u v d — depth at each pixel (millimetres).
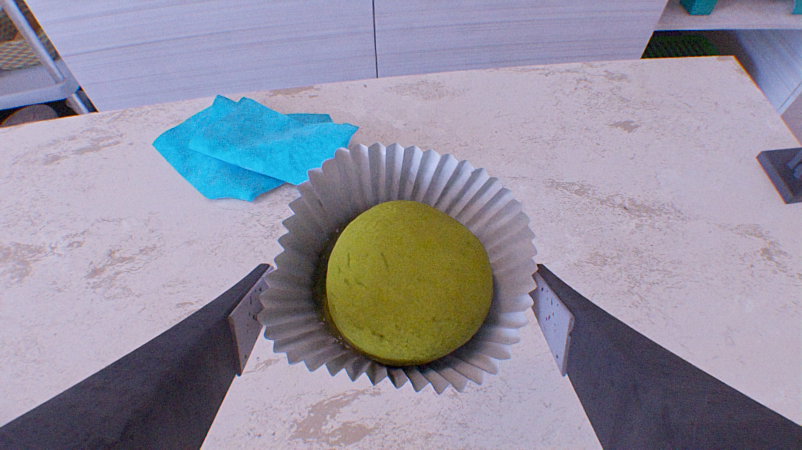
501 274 140
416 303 113
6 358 334
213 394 92
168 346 86
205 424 88
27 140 455
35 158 442
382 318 112
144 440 66
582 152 448
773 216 411
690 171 438
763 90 1327
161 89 926
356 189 147
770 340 348
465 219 151
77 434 60
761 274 379
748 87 506
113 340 345
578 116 474
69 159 441
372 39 905
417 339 113
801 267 382
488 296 120
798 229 404
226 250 388
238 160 412
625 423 77
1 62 1022
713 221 407
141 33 811
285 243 127
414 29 898
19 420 62
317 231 143
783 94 1256
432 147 449
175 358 82
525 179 430
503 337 128
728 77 514
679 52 1320
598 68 515
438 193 149
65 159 441
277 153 407
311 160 404
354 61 944
